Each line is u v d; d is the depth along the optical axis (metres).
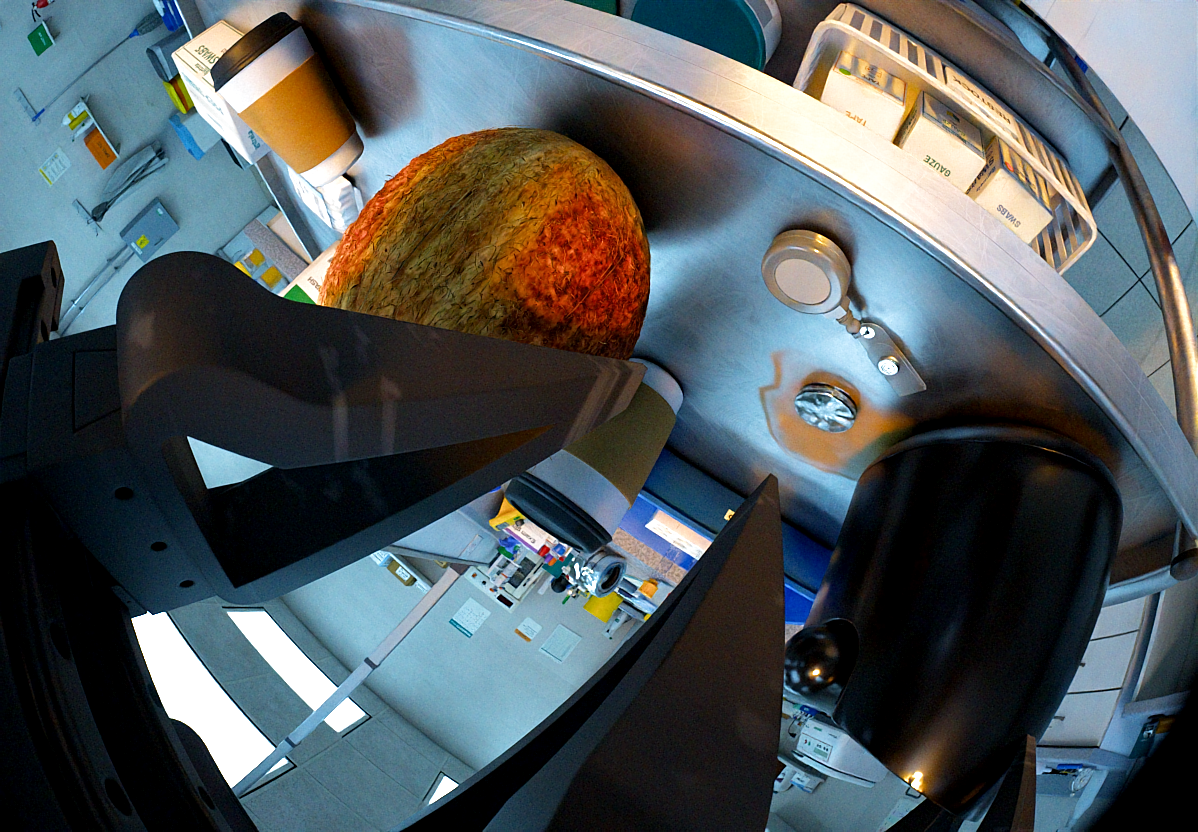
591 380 0.072
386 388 0.052
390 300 0.125
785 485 0.269
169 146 3.373
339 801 1.333
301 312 0.056
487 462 0.071
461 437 0.062
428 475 0.069
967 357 0.119
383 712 2.632
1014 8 0.296
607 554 0.681
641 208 0.189
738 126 0.114
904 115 0.326
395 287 0.124
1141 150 0.286
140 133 3.051
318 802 1.229
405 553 0.733
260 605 2.850
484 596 3.310
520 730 2.696
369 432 0.051
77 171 2.665
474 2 0.155
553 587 2.978
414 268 0.125
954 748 0.050
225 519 0.062
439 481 0.069
